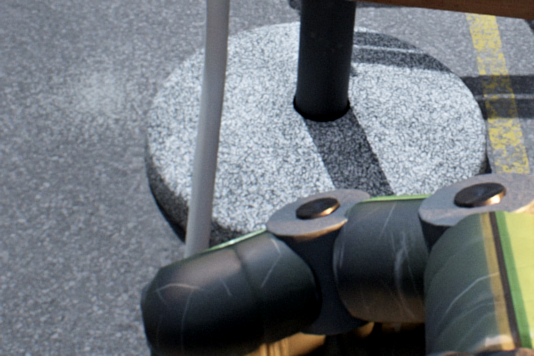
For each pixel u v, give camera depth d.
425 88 1.639
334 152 1.490
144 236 1.441
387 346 0.135
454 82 1.670
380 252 0.120
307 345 0.138
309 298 0.123
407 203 0.123
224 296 0.120
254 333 0.121
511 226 0.111
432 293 0.105
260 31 1.719
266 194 1.431
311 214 0.127
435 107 1.606
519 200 0.117
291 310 0.122
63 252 1.405
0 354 1.275
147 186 1.514
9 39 1.735
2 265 1.378
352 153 1.494
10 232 1.422
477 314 0.093
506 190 0.120
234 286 0.121
